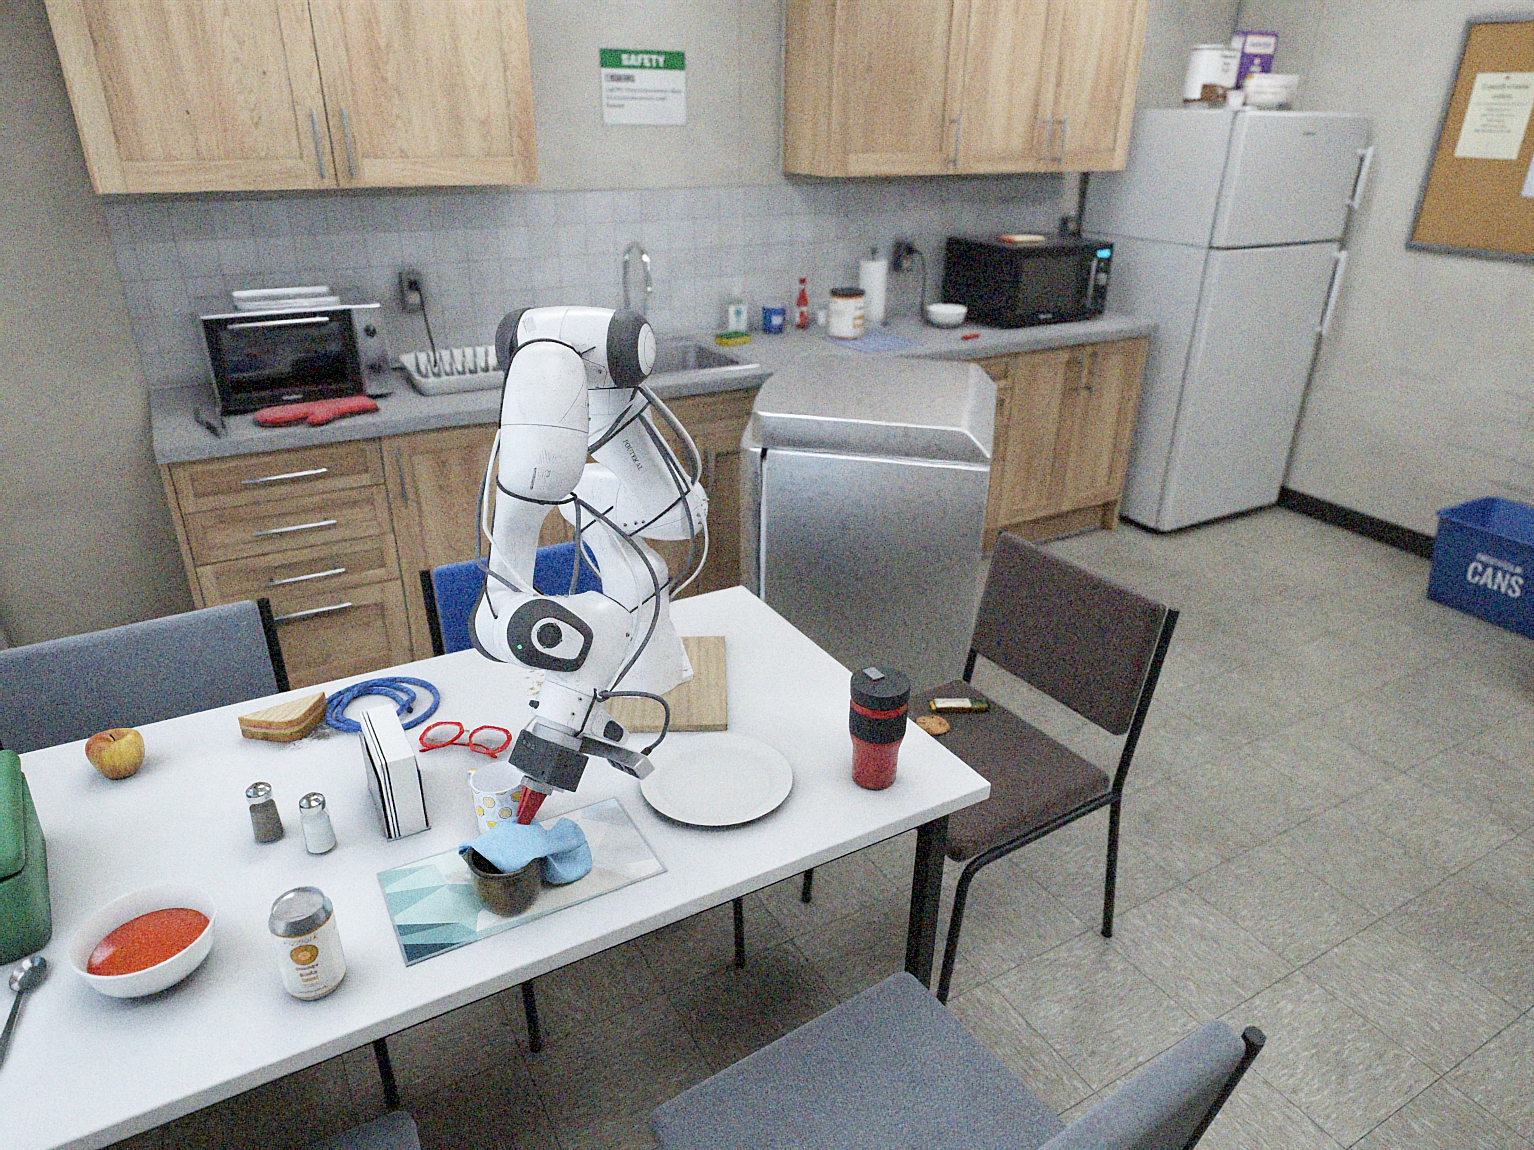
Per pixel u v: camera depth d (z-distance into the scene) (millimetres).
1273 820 2622
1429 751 2916
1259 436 4385
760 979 2122
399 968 1190
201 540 2562
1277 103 3977
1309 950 2216
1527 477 3801
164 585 3104
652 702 1700
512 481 1258
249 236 2861
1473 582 3668
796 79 3405
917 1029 1439
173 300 2828
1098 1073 1926
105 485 2922
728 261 3633
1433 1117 1851
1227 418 4222
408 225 3058
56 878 1319
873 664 2744
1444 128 3794
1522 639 3550
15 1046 1085
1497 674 3324
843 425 2493
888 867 2440
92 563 2982
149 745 1592
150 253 2760
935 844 1586
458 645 2038
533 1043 1942
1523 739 2979
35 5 2458
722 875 1341
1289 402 4401
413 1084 1884
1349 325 4264
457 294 3206
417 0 2580
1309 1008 2072
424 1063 1925
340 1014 1129
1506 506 3848
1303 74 4216
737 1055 1951
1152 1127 937
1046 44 3580
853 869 2432
